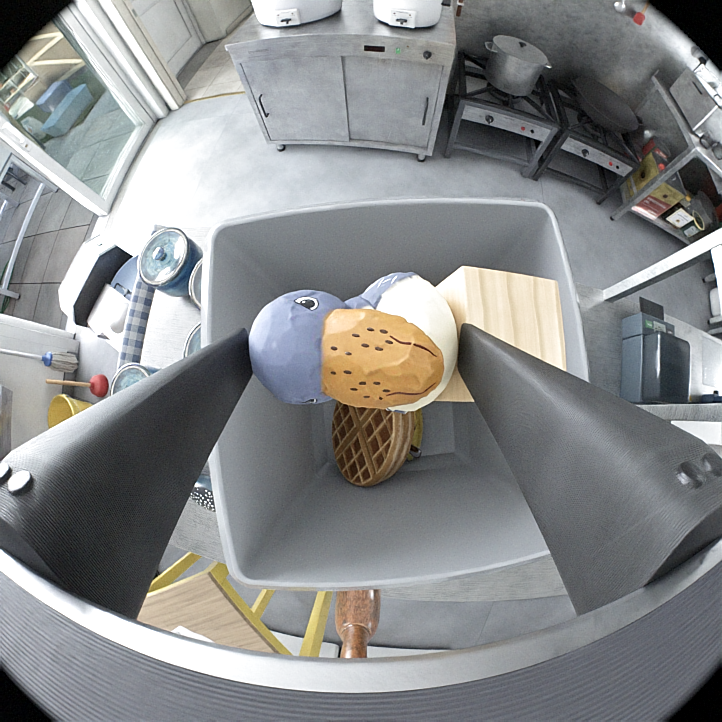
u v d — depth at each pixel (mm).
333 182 1614
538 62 863
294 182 1623
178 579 1458
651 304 548
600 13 522
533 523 278
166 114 1731
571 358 251
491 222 279
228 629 559
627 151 1089
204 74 1776
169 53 1543
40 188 1527
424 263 369
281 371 82
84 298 1320
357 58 936
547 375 55
